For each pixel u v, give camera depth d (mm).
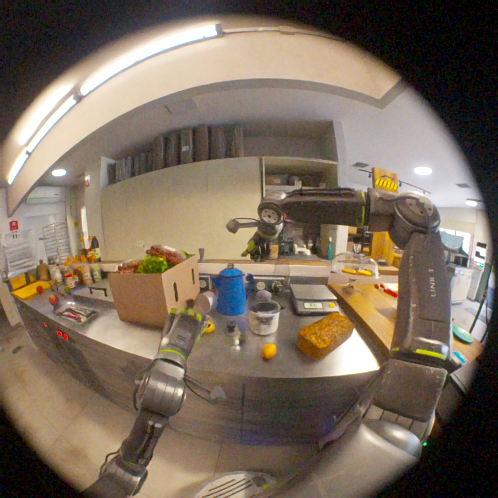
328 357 443
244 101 1126
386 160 1685
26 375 776
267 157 1525
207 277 989
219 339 576
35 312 676
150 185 1826
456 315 1310
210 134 1631
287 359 463
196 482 481
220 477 423
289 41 279
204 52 382
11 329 1321
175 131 1649
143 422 171
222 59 401
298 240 2297
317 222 302
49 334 768
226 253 1949
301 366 427
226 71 436
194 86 488
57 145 668
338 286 876
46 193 1820
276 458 627
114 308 764
